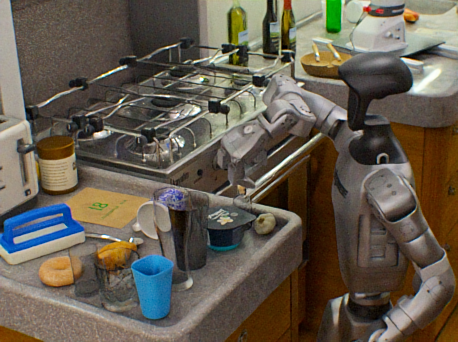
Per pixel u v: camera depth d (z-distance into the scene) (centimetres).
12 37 207.7
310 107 181.3
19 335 165.4
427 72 279.7
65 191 202.9
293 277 184.3
